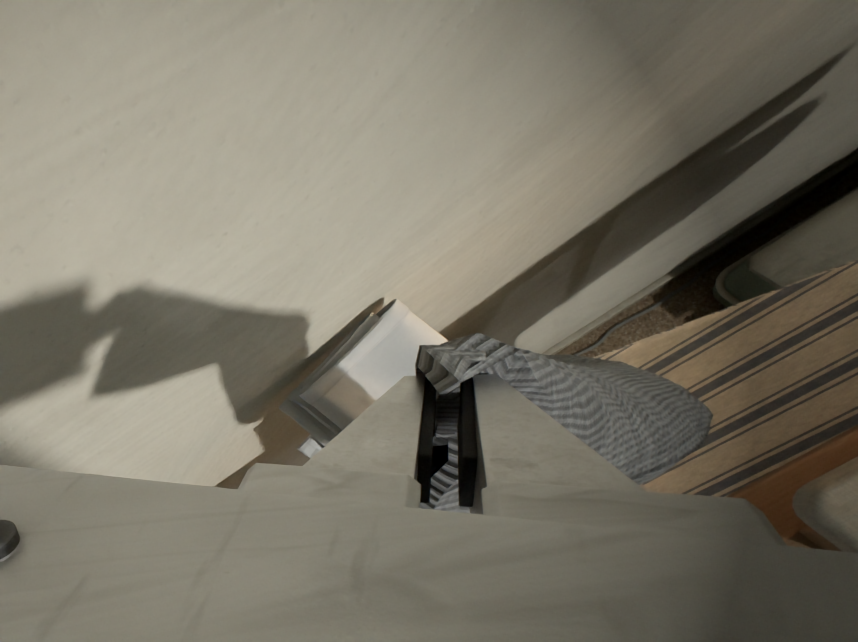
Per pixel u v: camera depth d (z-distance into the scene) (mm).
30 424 299
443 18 195
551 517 54
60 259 203
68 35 137
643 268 829
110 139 169
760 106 451
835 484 273
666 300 1024
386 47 193
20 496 69
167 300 261
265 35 165
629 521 51
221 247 246
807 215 942
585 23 238
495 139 285
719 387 377
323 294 343
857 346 346
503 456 73
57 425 316
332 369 397
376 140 236
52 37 136
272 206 239
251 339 347
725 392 375
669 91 340
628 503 53
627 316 1051
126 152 176
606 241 579
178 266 243
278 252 274
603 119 327
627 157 400
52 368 262
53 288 214
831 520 272
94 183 181
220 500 58
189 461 511
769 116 487
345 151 232
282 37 169
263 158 210
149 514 59
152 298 254
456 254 397
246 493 58
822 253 796
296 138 210
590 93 293
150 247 222
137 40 147
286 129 203
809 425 352
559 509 55
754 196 776
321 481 69
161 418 386
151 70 156
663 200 552
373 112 219
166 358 312
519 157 315
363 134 228
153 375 322
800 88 463
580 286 712
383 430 88
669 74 320
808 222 814
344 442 86
